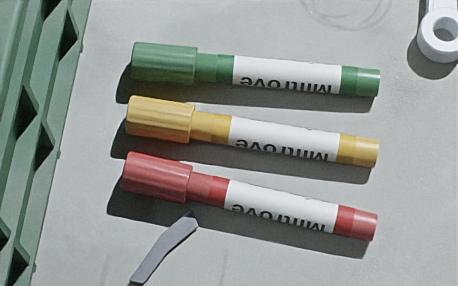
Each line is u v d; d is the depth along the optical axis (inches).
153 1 25.16
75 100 24.39
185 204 23.63
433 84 24.52
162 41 24.85
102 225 23.48
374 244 23.35
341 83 23.93
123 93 24.44
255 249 23.32
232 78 24.00
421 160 23.95
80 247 23.33
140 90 24.47
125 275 23.14
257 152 24.01
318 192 23.72
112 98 24.41
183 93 24.45
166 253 23.17
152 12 25.08
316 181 23.80
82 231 23.44
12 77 19.12
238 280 23.11
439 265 23.21
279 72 23.92
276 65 23.96
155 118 23.41
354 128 24.19
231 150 24.02
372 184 23.78
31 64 21.11
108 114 24.29
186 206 23.62
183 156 23.98
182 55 23.86
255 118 24.26
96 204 23.63
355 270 23.18
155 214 23.56
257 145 23.54
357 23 24.99
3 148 18.71
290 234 23.42
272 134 23.45
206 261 23.24
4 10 18.14
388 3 25.15
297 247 23.33
